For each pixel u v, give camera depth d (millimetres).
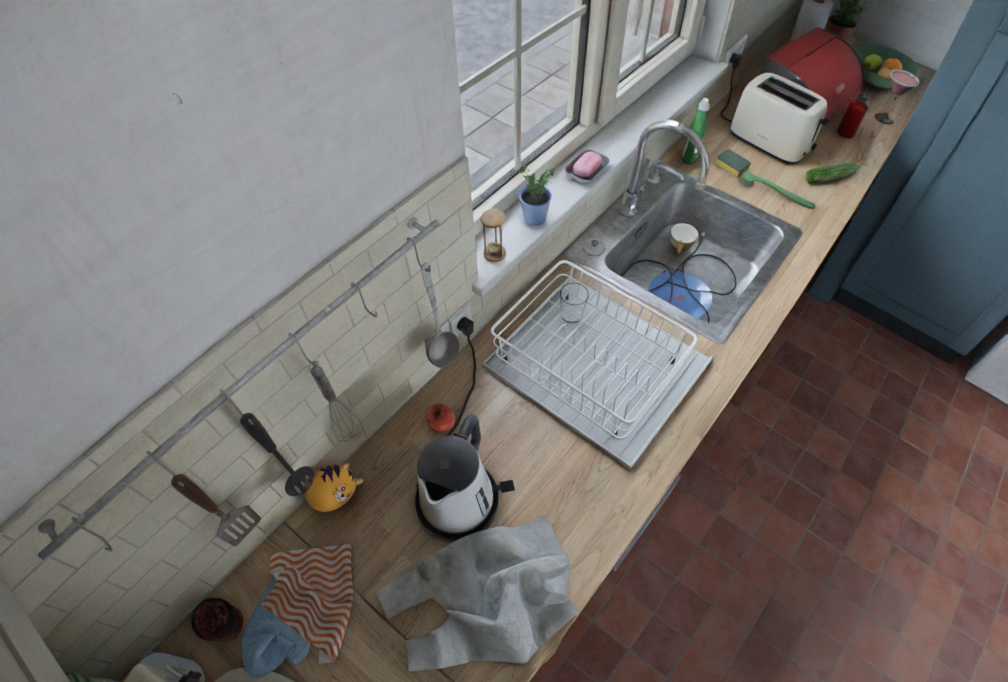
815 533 2146
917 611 1971
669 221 1998
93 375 728
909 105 2153
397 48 847
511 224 1508
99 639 979
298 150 808
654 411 1423
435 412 1374
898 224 2232
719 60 1927
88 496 806
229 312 865
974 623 1933
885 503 2202
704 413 1424
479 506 1193
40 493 739
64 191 582
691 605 2015
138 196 655
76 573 858
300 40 714
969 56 1700
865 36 2411
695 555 2112
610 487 1322
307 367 1069
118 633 1016
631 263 1916
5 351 613
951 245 2144
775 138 1900
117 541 900
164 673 854
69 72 524
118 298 703
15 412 659
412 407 1439
